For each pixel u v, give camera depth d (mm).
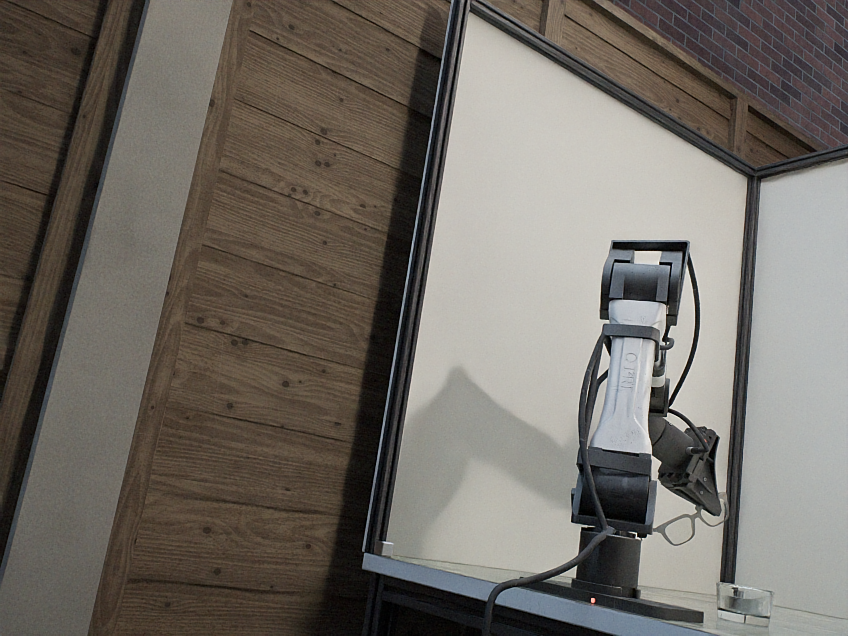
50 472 936
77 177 1010
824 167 1665
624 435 919
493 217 1344
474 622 957
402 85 1331
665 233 1599
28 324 962
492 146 1357
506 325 1338
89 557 952
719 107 1827
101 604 979
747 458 1636
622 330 987
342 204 1241
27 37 1007
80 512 951
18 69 998
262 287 1155
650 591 1311
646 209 1573
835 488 1487
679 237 1624
